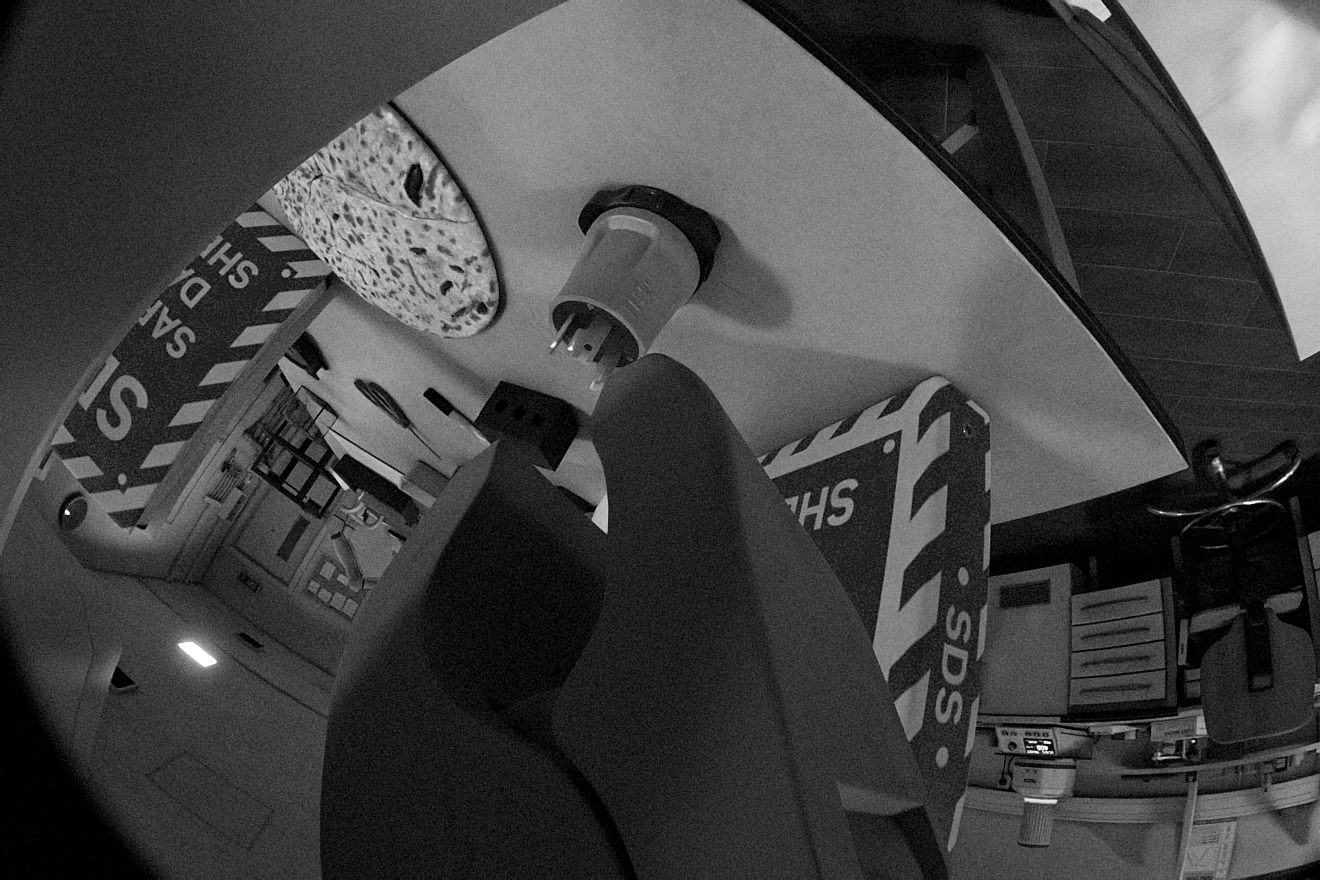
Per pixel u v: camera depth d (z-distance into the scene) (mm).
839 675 58
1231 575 999
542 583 91
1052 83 766
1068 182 890
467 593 72
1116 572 2056
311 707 3011
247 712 2137
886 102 189
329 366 659
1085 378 240
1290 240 160
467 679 57
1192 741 1163
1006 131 551
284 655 3824
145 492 234
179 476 283
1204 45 129
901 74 858
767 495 73
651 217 228
